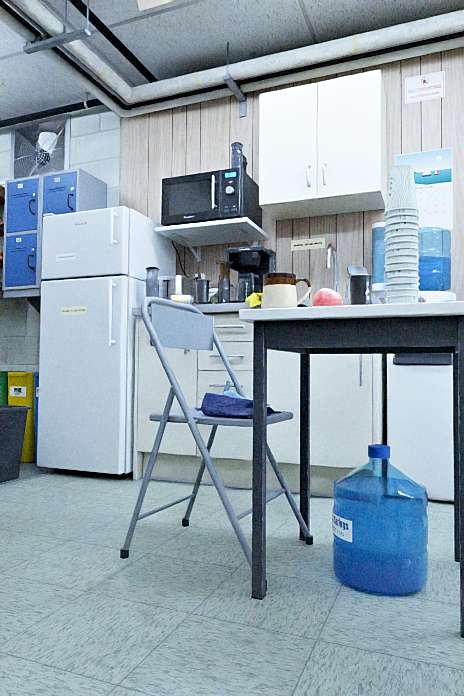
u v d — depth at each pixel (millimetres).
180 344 1745
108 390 2683
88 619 1193
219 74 2960
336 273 2827
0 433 2585
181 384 2621
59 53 2790
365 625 1177
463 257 2661
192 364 2602
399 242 1203
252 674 983
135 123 3465
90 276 2773
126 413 2711
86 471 2920
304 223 2991
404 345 1203
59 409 2799
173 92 3117
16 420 2677
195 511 2114
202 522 1962
